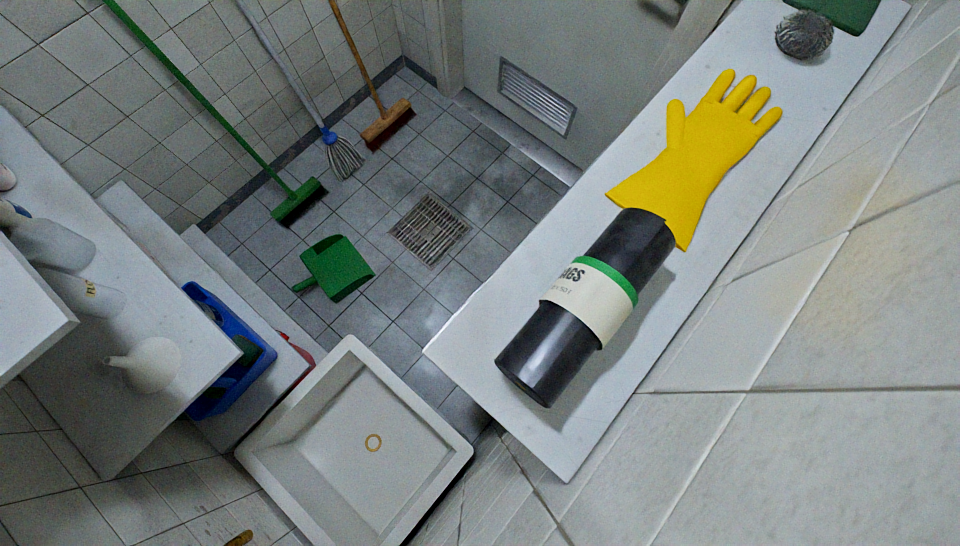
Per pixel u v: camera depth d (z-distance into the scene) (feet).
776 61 1.907
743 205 1.668
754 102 1.783
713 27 3.461
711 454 0.799
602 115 5.657
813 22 1.851
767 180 1.706
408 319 6.121
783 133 1.781
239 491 3.663
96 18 3.797
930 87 1.162
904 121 1.145
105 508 2.526
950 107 0.979
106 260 3.142
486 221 6.639
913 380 0.538
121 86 4.308
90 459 2.705
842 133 1.549
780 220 1.441
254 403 4.059
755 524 0.589
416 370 5.887
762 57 1.913
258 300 5.721
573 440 1.382
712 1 3.311
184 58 4.603
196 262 4.516
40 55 3.667
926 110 1.093
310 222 6.602
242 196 6.612
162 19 4.202
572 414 1.408
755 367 0.890
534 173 6.935
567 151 6.816
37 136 4.031
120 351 2.927
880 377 0.586
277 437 4.313
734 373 0.949
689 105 1.823
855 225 0.969
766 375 0.833
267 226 6.572
